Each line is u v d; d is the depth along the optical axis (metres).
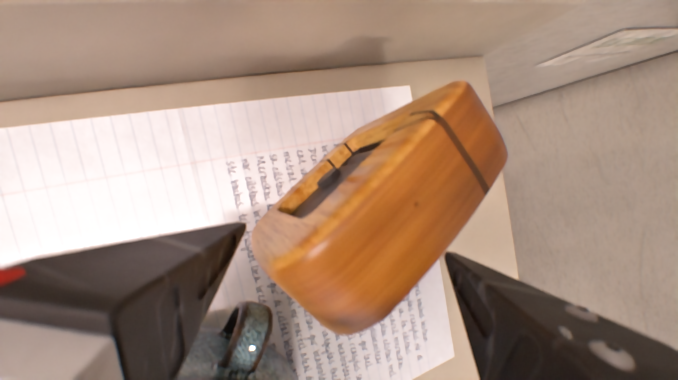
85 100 0.128
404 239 0.073
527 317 0.057
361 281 0.070
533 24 0.167
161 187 0.140
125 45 0.099
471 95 0.085
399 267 0.073
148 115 0.137
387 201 0.071
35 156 0.122
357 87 0.178
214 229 0.086
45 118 0.123
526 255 0.922
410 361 0.195
